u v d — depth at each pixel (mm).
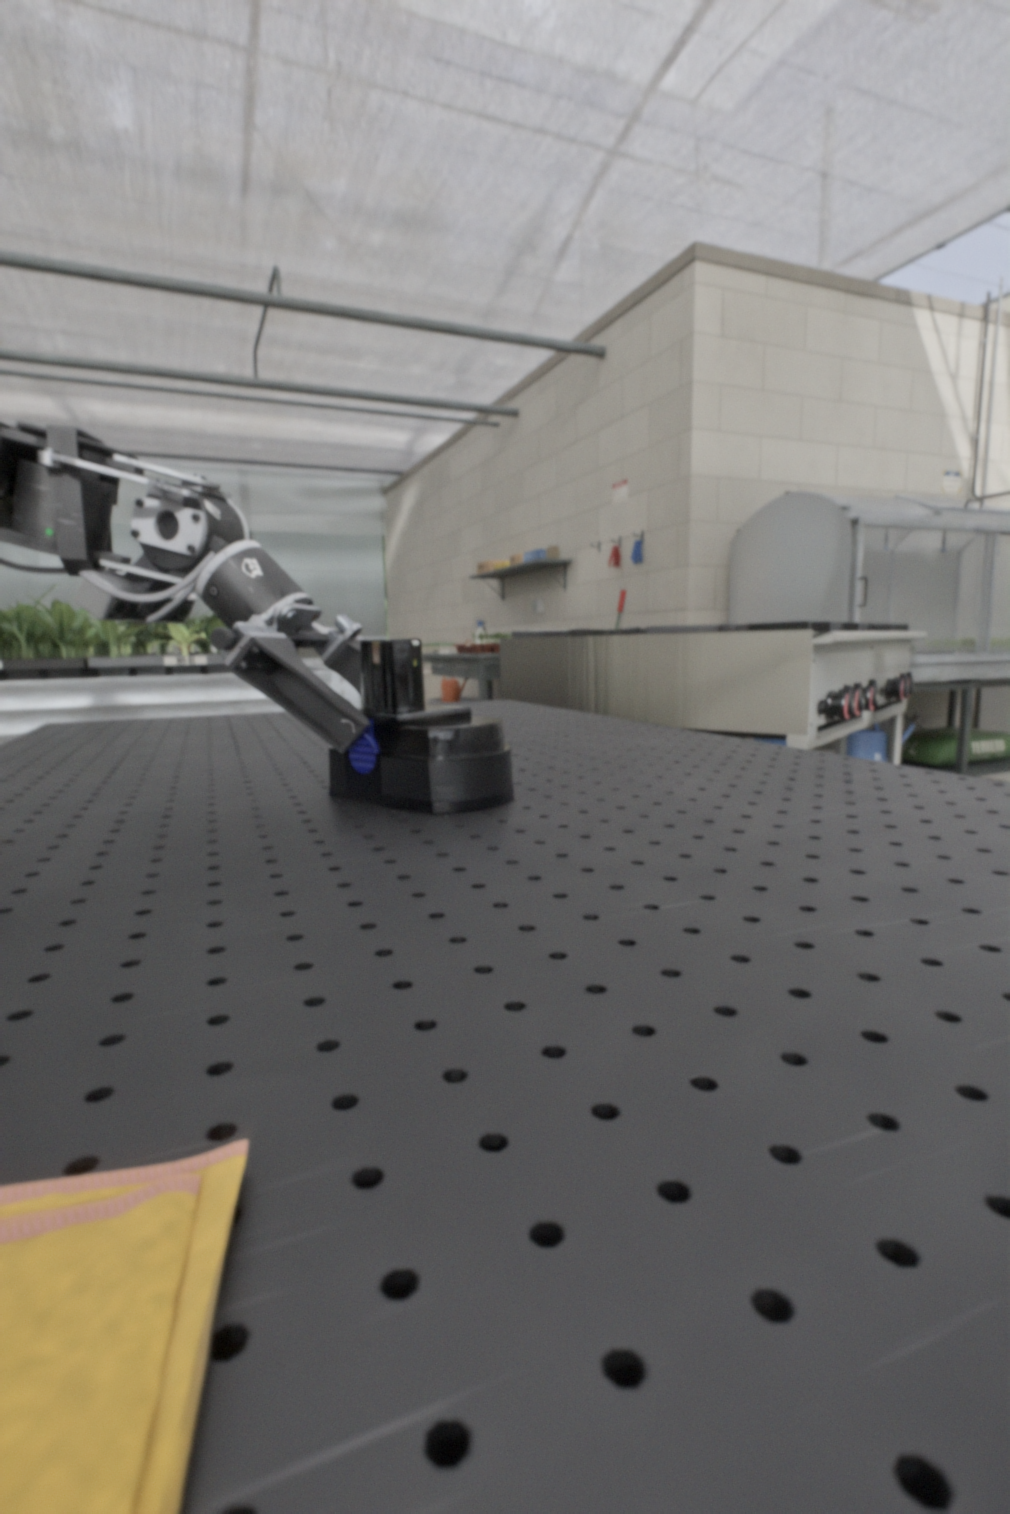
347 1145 150
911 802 445
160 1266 113
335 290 3968
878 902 280
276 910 285
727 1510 86
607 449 4164
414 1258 122
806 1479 89
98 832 414
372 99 2592
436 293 4033
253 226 3361
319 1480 90
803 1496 87
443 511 6722
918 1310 111
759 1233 126
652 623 3899
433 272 3796
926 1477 92
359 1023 198
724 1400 98
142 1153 149
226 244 3495
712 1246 123
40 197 3121
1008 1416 96
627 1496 88
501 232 3445
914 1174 139
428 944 249
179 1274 112
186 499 493
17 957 246
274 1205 134
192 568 509
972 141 2892
